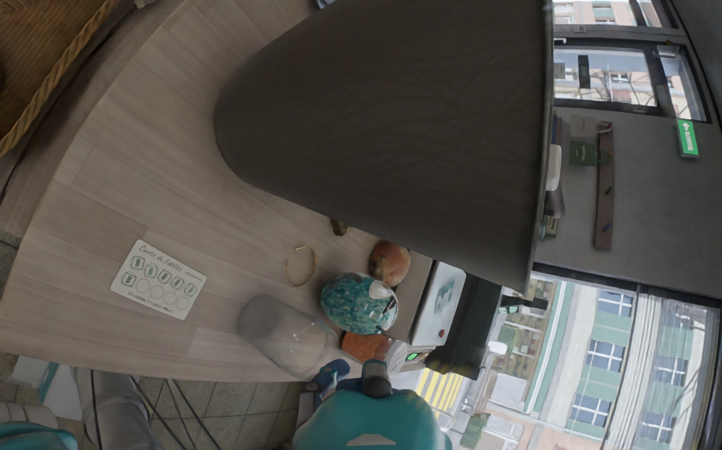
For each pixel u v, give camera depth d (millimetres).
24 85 249
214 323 305
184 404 1108
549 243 1598
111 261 204
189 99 243
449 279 722
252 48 286
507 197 121
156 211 236
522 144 106
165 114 227
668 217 1270
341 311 408
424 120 130
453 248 169
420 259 665
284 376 415
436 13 113
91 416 420
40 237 151
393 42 129
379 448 98
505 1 94
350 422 111
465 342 976
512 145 109
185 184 258
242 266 331
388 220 187
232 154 266
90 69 334
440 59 116
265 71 204
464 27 106
